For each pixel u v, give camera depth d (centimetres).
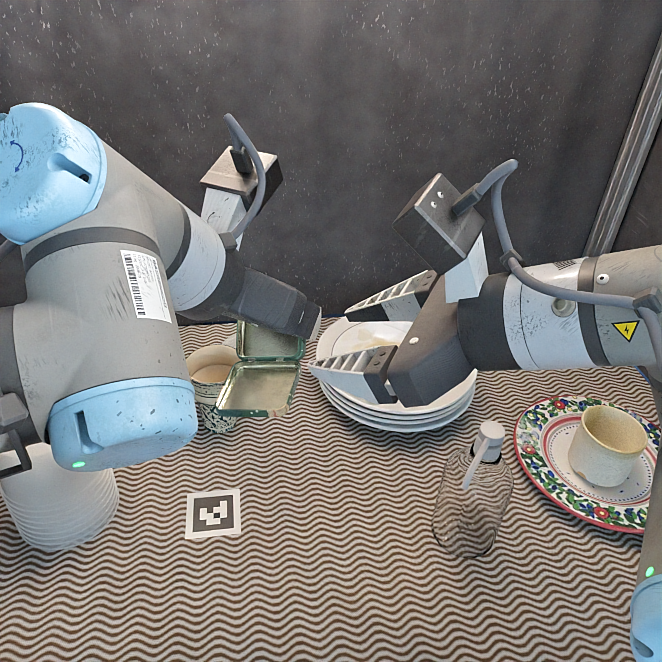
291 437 81.9
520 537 71.0
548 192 96.0
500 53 81.5
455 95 84.4
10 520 69.9
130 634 60.2
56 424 24.1
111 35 73.0
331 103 82.5
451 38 79.7
